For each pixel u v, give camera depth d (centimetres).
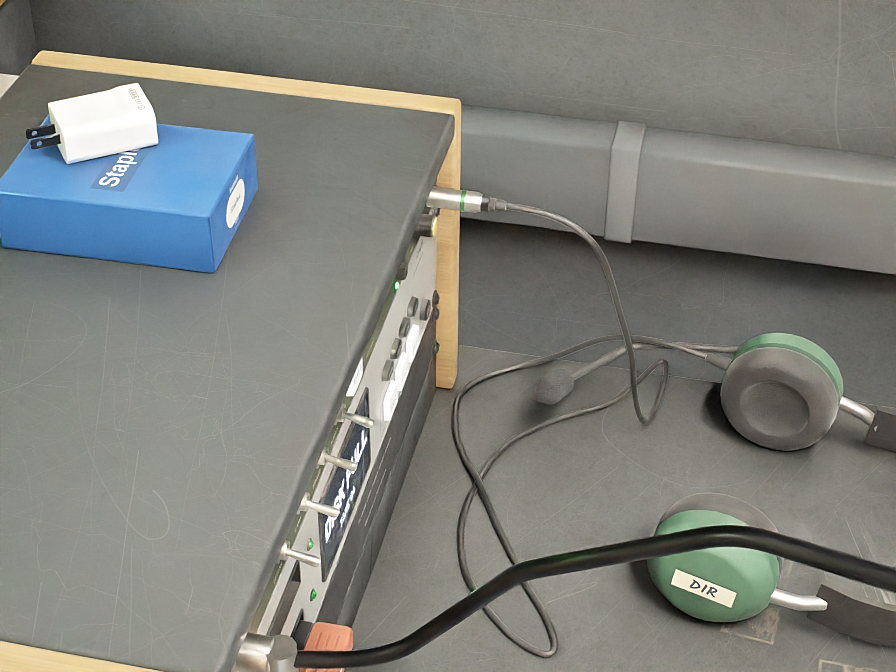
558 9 119.7
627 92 122.6
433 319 117.4
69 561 76.4
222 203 93.8
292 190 101.1
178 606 74.3
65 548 77.1
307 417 84.6
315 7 123.9
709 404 122.5
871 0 114.1
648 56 120.4
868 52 116.5
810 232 121.9
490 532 111.9
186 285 93.3
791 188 120.0
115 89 97.7
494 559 109.9
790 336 115.6
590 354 138.5
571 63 122.2
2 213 94.3
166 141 97.8
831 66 117.8
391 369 103.5
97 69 112.7
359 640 104.2
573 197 124.5
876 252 121.7
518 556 110.1
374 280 93.9
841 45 116.6
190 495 80.0
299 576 88.5
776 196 120.7
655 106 122.9
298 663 76.7
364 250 96.2
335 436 92.6
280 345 89.2
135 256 94.5
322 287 93.3
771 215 121.8
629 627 105.3
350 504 98.5
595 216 125.2
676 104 122.4
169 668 71.6
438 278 117.2
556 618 105.8
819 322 131.6
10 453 82.2
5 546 77.1
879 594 107.7
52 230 94.4
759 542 60.7
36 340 89.3
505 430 120.0
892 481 116.2
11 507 79.2
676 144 121.8
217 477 81.0
